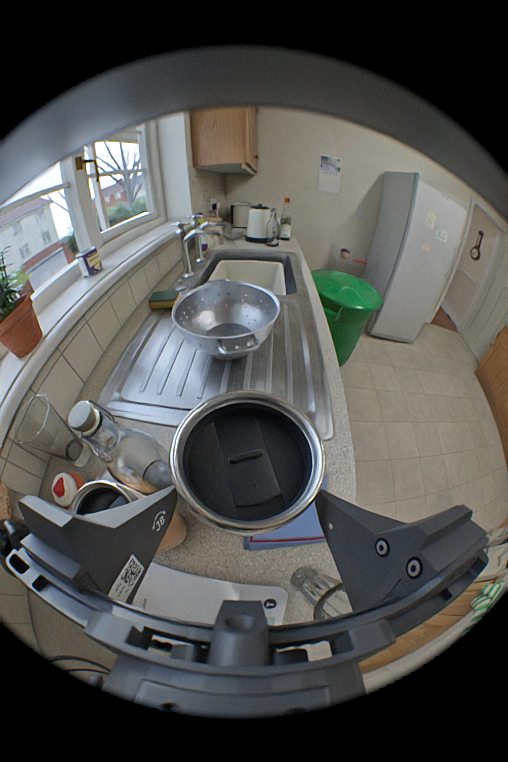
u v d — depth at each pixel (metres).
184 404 0.414
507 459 0.780
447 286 1.636
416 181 0.621
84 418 0.133
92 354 0.466
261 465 0.115
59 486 0.225
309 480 0.099
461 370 1.615
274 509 0.101
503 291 0.950
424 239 0.967
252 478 0.110
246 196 1.512
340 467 0.320
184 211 0.930
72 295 0.411
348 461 0.326
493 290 1.150
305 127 0.792
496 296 1.115
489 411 1.224
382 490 1.025
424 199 0.700
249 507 0.101
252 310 0.515
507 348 0.923
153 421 0.382
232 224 1.479
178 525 0.226
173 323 0.579
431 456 1.099
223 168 0.940
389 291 1.451
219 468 0.113
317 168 1.151
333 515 0.081
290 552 0.240
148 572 0.203
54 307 0.386
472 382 1.496
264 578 0.216
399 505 0.939
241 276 0.993
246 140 0.605
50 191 0.252
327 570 0.213
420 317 1.545
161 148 0.583
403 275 1.290
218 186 1.266
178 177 0.752
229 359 0.479
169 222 0.942
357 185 1.181
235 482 0.108
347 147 0.865
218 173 1.182
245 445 0.123
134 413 0.393
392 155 0.739
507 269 0.726
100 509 0.147
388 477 1.071
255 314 0.511
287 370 0.459
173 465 0.095
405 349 1.807
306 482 0.100
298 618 0.162
